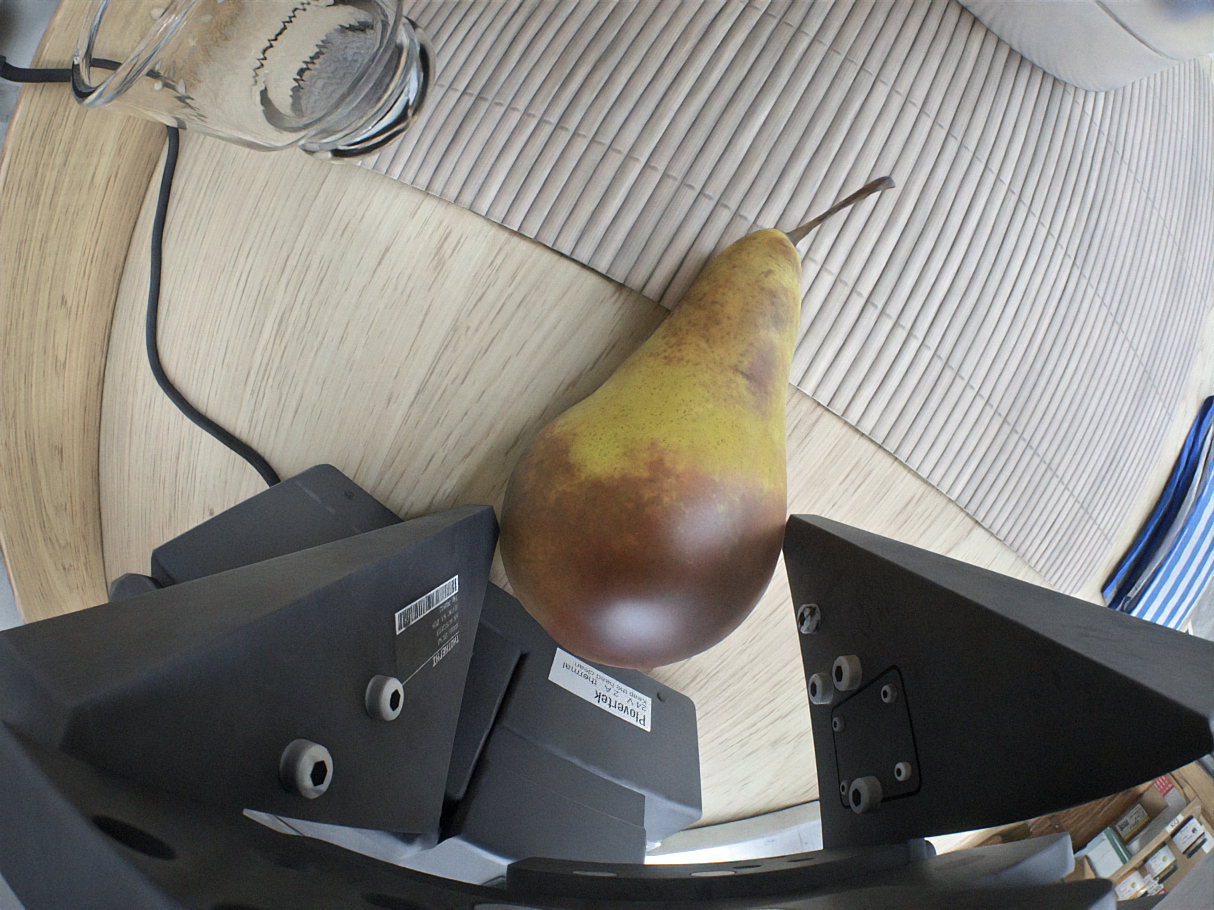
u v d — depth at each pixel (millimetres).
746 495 85
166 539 191
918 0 87
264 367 153
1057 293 110
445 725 72
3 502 109
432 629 69
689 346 99
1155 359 105
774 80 107
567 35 109
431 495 159
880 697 54
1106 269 102
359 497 148
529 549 90
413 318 142
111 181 111
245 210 136
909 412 130
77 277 119
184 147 129
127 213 131
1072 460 125
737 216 121
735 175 118
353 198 132
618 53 110
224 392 159
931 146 105
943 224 112
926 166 108
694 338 99
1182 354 100
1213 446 98
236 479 170
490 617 141
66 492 162
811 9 96
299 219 136
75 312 128
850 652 66
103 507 198
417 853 69
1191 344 97
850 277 122
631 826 97
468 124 120
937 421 130
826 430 138
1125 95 73
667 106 114
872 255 119
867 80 102
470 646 89
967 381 125
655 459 85
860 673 60
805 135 111
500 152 122
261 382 155
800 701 168
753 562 85
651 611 81
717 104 112
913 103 101
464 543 87
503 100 117
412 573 64
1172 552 112
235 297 146
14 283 82
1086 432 121
